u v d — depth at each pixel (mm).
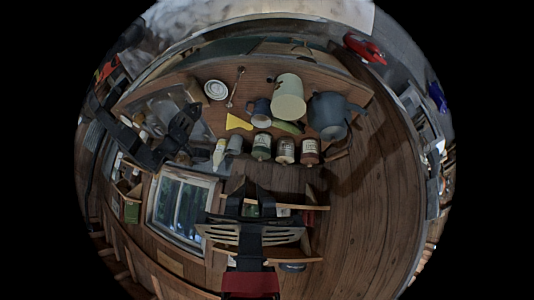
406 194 143
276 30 567
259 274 78
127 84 641
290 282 475
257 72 298
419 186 99
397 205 168
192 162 760
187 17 93
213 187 721
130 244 401
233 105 450
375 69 567
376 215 247
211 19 131
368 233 252
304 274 497
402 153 178
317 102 323
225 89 358
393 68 395
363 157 380
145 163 143
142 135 697
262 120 447
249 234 125
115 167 706
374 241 207
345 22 92
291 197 706
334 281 275
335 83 276
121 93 602
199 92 342
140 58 149
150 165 150
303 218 551
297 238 146
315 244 584
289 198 703
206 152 269
